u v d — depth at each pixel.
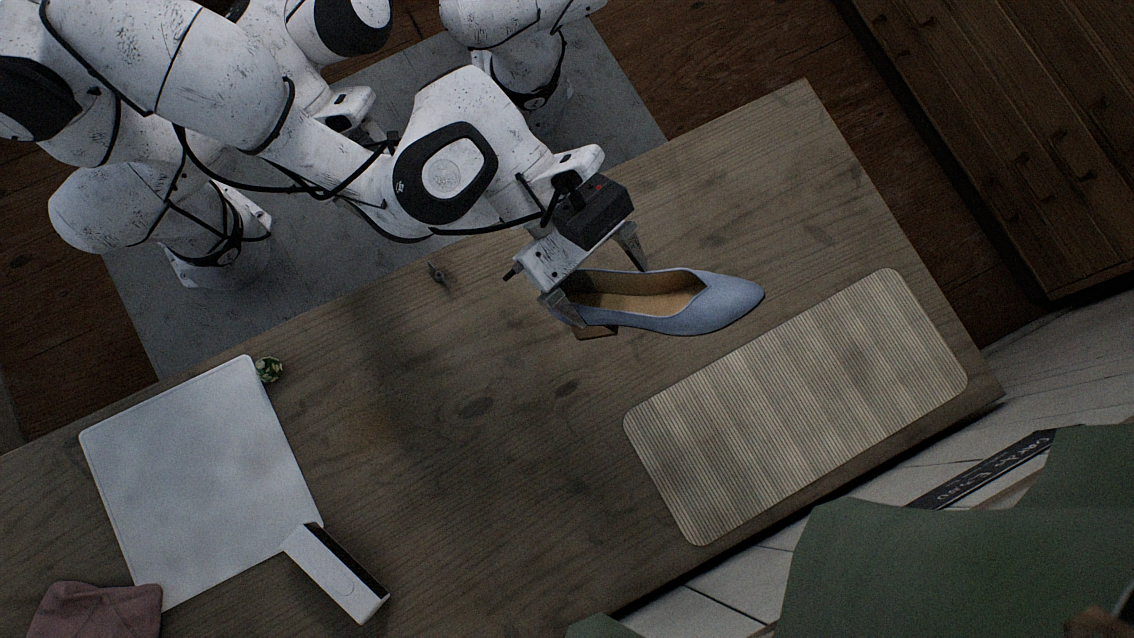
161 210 1.092
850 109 2.235
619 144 1.498
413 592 1.136
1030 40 1.713
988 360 1.889
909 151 2.212
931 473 1.041
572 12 1.174
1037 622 0.306
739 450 1.194
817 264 1.267
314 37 1.003
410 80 1.515
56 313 2.033
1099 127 1.600
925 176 2.196
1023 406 1.157
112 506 1.148
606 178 0.802
